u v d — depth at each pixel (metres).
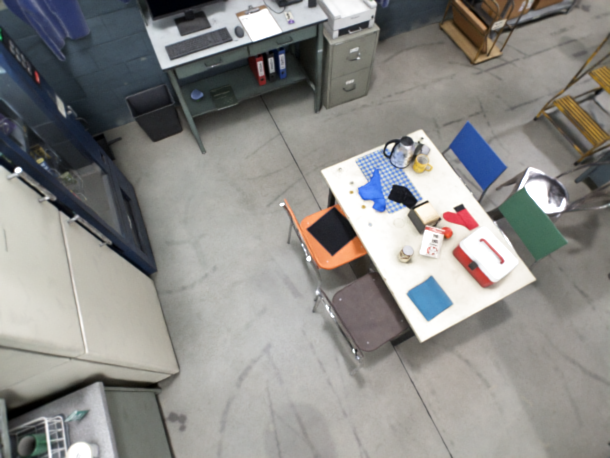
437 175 2.307
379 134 3.364
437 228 2.062
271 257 2.860
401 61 3.762
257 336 2.608
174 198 3.080
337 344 2.586
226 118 3.441
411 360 2.541
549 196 2.598
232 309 2.689
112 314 1.793
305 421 2.381
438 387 2.467
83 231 1.851
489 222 2.170
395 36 3.922
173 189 3.116
